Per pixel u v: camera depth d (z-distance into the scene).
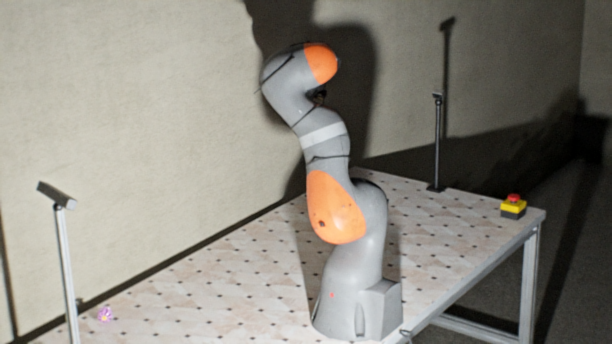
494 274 4.856
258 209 3.750
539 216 3.613
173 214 3.371
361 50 4.091
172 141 3.292
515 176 5.629
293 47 2.770
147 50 3.114
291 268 3.260
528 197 5.739
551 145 5.967
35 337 2.987
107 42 2.974
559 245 5.142
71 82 2.895
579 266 4.917
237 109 3.528
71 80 2.893
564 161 6.194
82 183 3.011
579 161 6.262
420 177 4.726
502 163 5.449
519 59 5.349
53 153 2.896
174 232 3.394
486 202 3.736
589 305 4.552
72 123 2.930
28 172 2.836
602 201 5.664
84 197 3.029
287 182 3.864
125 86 3.070
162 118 3.231
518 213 3.565
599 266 4.913
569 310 4.513
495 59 5.113
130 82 3.084
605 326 4.376
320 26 3.827
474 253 3.336
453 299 3.169
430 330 4.374
